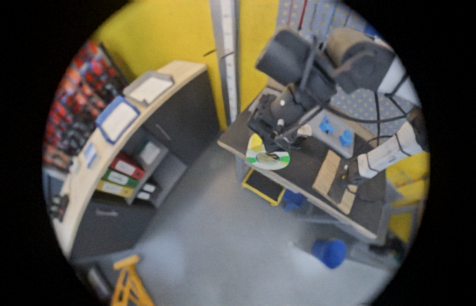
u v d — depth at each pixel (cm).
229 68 68.8
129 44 82.3
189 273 96.5
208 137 133.6
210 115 114.3
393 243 50.6
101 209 51.8
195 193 127.8
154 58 91.9
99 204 49.7
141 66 115.9
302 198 121.2
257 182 108.9
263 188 106.9
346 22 17.8
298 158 47.4
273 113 20.7
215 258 103.1
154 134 72.4
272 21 33.5
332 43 8.8
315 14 22.0
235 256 103.6
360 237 63.9
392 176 48.9
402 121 26.8
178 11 40.7
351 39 6.0
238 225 114.9
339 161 44.4
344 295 71.7
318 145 49.3
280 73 12.7
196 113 95.8
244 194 126.1
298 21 27.8
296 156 47.7
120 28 59.9
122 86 125.6
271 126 22.6
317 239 104.3
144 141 94.6
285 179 44.9
